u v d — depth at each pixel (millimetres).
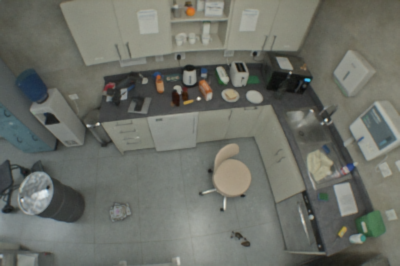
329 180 1475
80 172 2449
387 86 1055
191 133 2301
